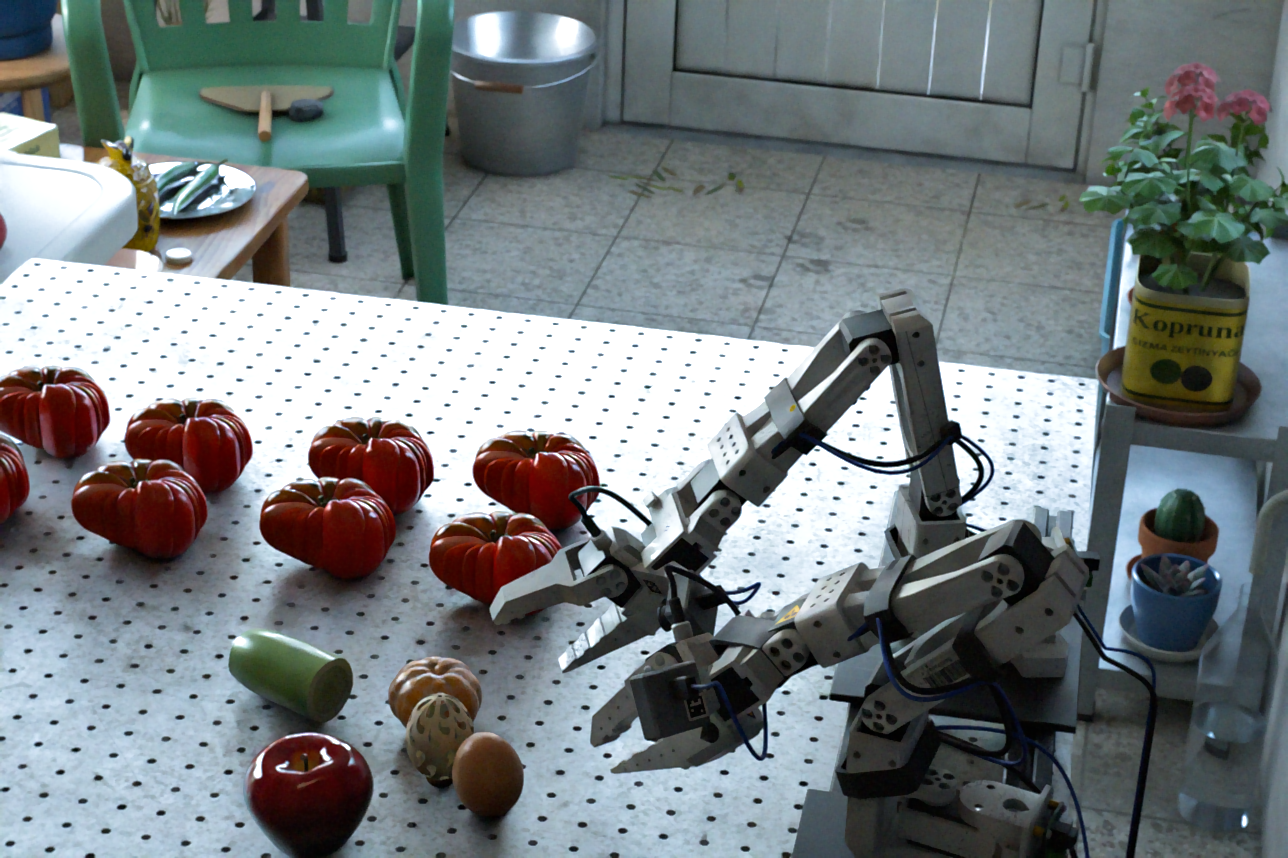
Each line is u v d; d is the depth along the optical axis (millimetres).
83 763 1541
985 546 1292
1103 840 2806
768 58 4697
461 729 1505
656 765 1411
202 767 1541
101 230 2484
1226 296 2840
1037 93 4596
